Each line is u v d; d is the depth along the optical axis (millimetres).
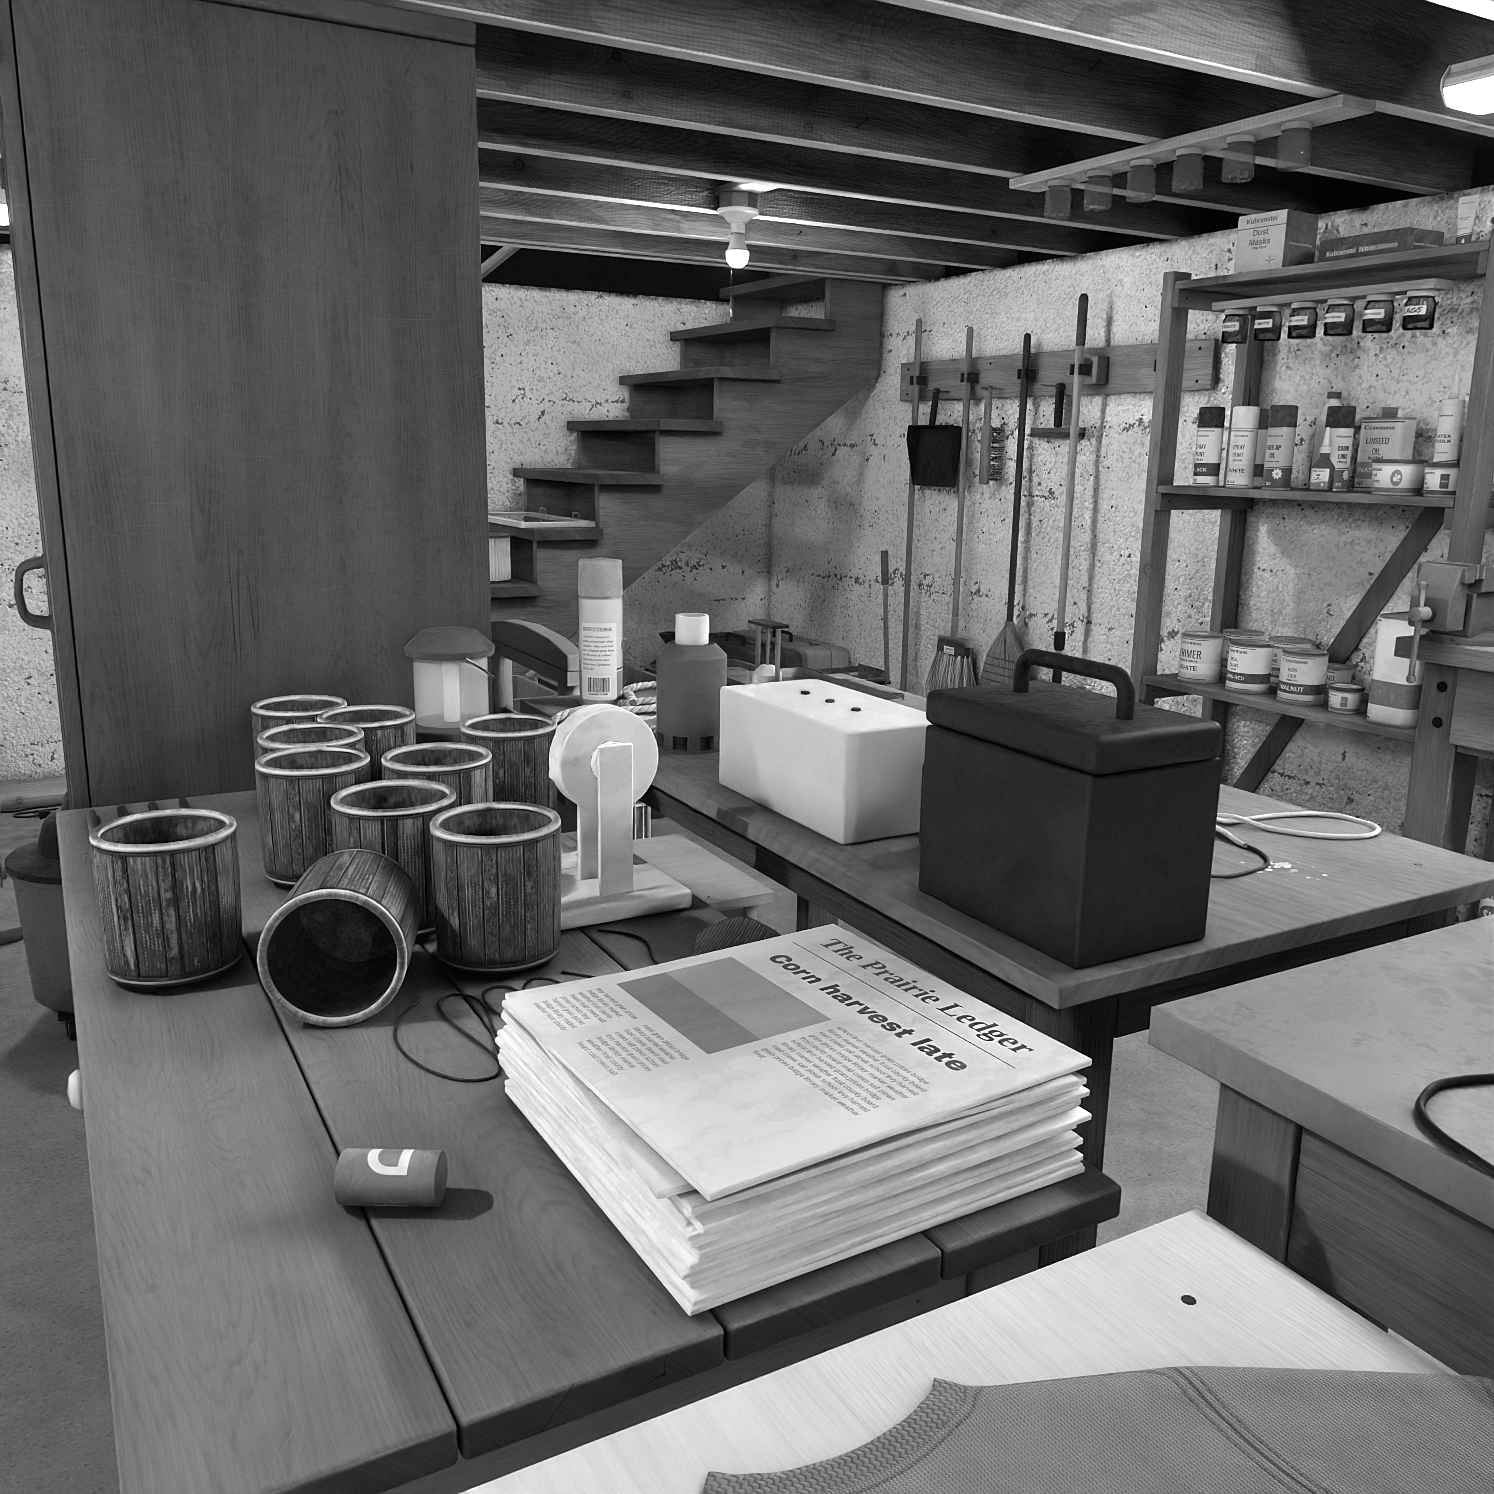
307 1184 803
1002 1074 800
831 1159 719
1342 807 3385
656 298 5366
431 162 1694
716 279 5491
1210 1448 571
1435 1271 769
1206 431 3265
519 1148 849
